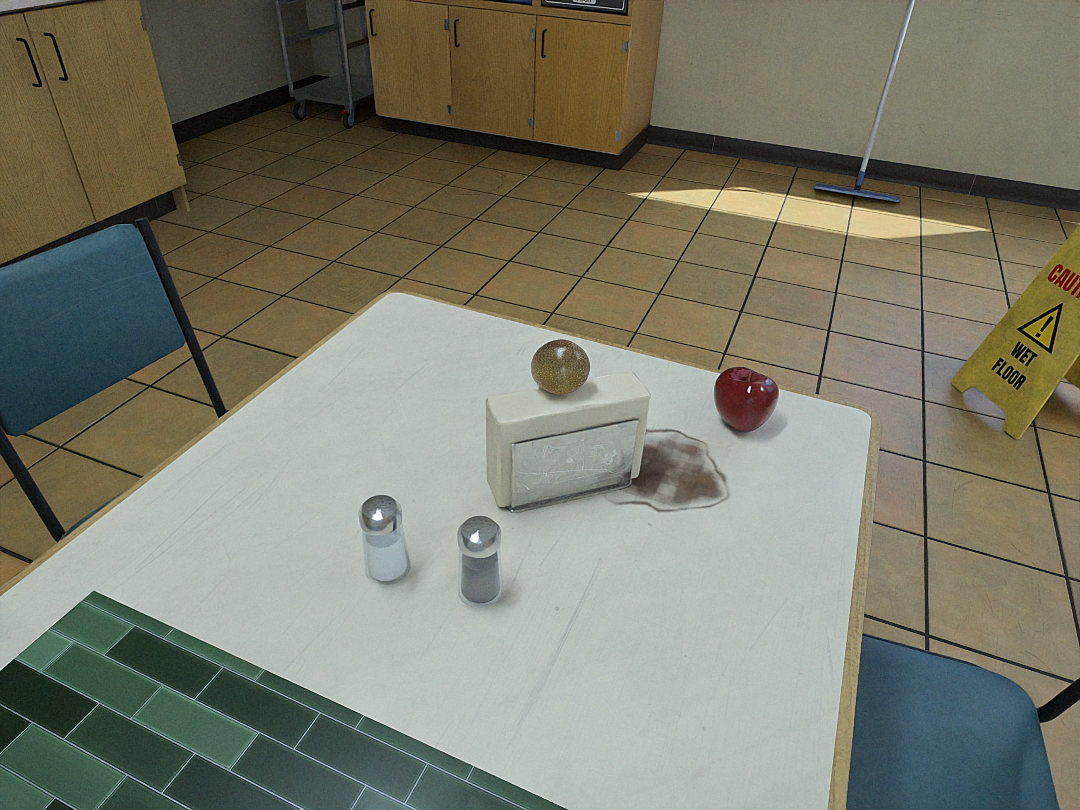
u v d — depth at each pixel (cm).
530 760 57.6
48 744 57.0
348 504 79.2
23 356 107.6
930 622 160.7
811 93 375.9
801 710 61.8
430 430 89.7
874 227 334.8
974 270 302.5
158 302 124.2
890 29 348.3
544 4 344.9
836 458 88.1
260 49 431.3
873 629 158.7
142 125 288.4
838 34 357.3
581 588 71.3
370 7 377.8
